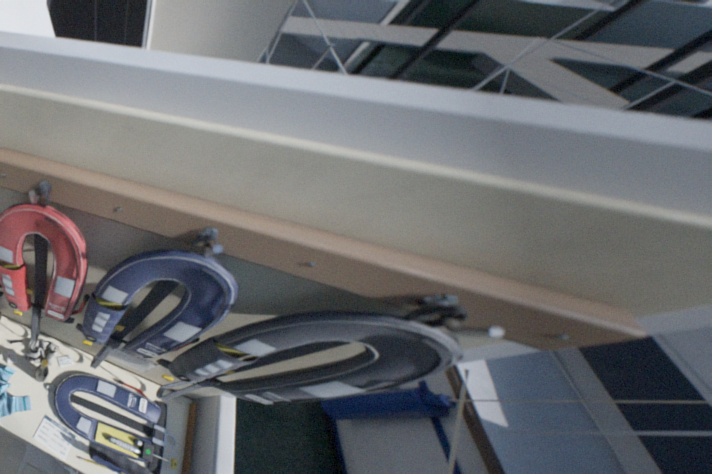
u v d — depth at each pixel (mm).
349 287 341
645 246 232
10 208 474
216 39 2223
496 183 242
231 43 2203
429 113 237
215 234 361
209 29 2196
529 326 287
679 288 242
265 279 430
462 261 297
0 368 1011
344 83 269
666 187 214
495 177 243
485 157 242
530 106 236
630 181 219
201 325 482
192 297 441
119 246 518
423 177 259
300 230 332
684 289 242
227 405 863
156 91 311
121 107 330
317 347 434
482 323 305
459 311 282
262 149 297
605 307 267
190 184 363
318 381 463
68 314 706
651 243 229
